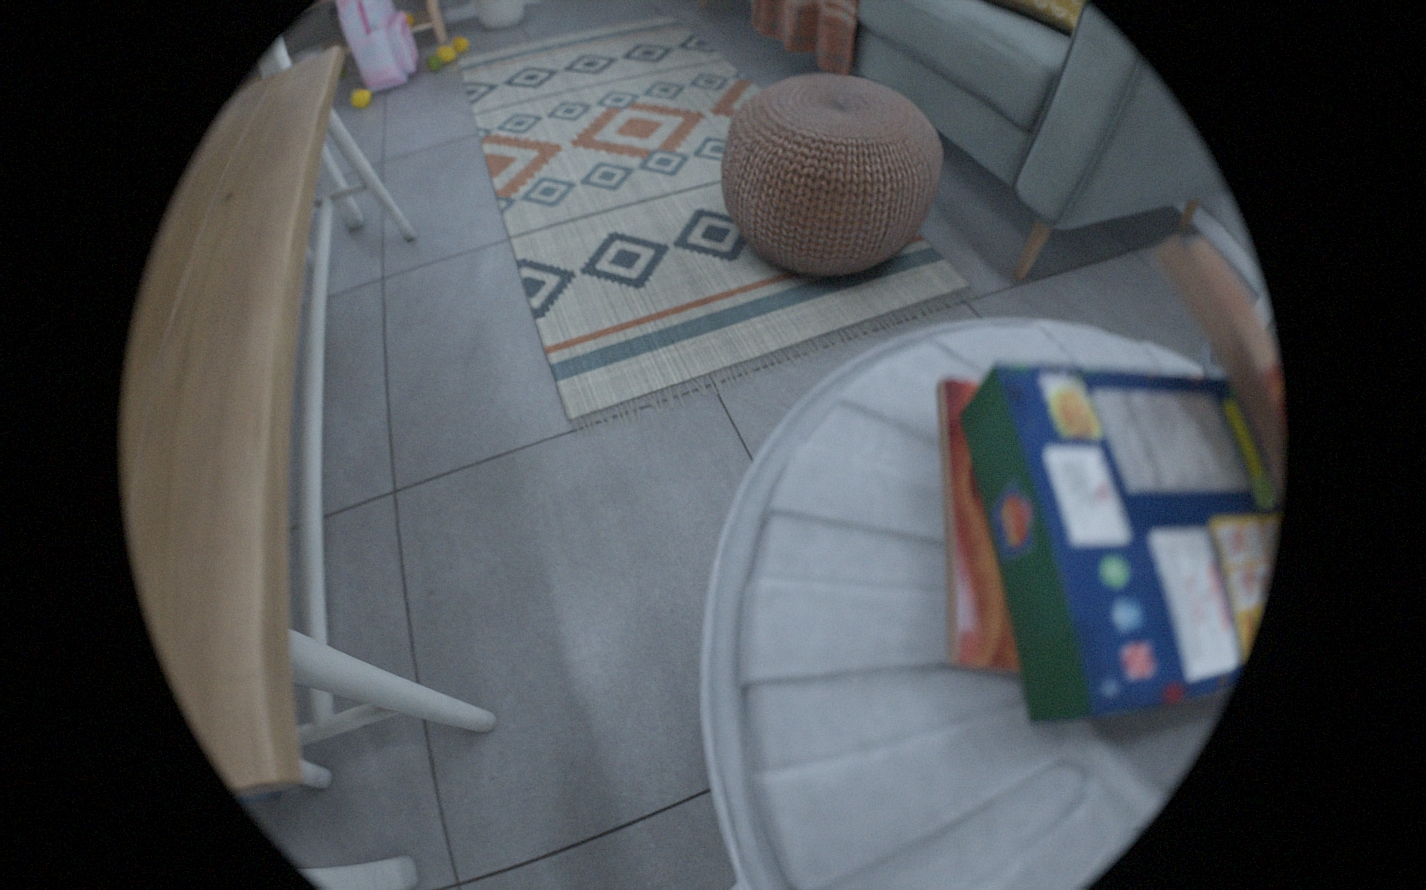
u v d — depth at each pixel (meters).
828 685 0.204
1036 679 0.159
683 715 0.671
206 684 0.274
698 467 0.869
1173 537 0.156
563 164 1.365
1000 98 0.932
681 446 0.891
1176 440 0.176
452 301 1.092
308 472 0.663
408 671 0.698
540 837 0.592
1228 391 0.189
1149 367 0.287
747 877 0.192
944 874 0.162
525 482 0.857
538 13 2.115
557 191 1.294
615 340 1.016
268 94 0.778
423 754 0.640
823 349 1.001
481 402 0.946
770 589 0.230
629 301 1.073
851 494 0.244
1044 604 0.159
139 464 0.364
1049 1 0.862
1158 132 0.755
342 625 0.730
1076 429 0.179
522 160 1.384
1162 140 0.776
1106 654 0.138
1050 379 0.191
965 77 0.988
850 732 0.193
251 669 0.282
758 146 0.916
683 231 1.195
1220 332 0.142
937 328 0.343
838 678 0.204
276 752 0.261
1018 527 0.177
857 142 0.863
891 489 0.240
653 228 1.202
